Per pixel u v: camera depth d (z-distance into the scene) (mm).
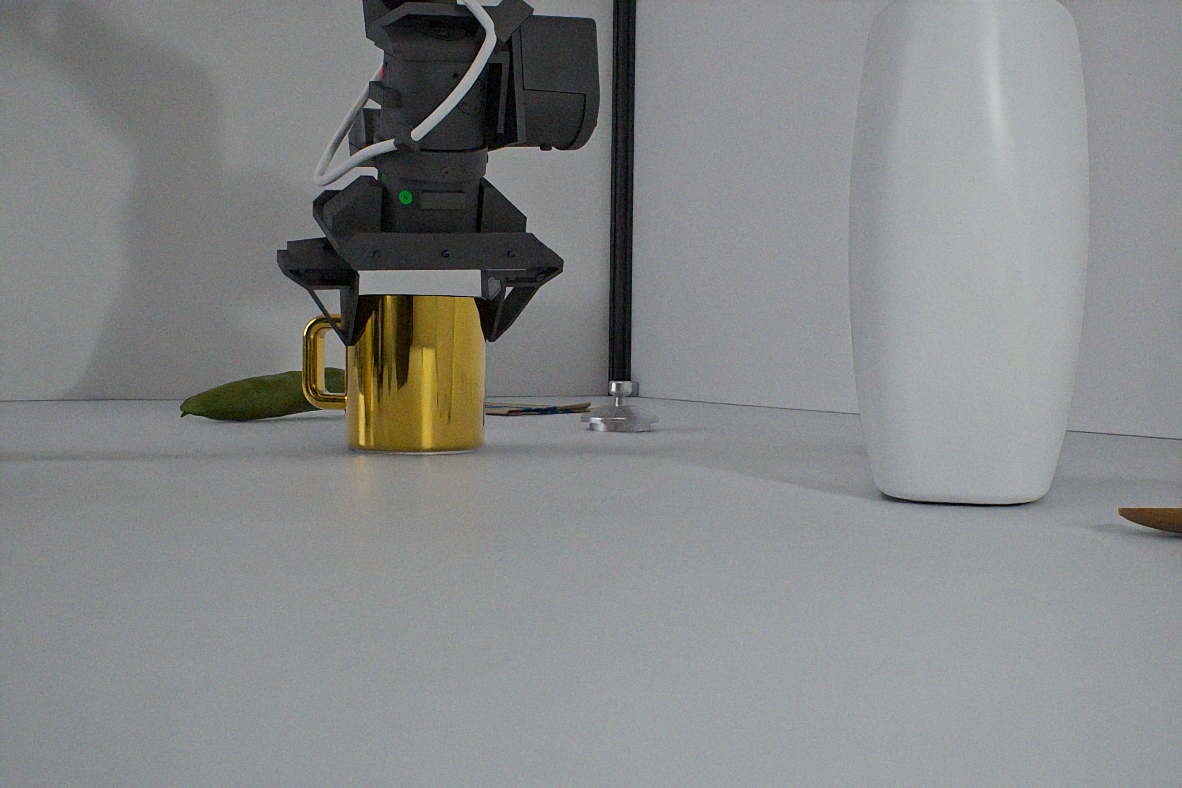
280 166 1513
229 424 1071
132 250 1443
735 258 1518
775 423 1179
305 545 456
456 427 818
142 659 293
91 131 1420
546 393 1676
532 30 784
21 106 1388
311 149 1529
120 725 244
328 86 1535
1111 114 1086
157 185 1453
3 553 431
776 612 353
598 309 1705
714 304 1553
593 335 1703
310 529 494
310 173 1529
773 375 1461
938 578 408
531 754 230
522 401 1533
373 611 348
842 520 538
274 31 1505
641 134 1683
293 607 352
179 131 1461
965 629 335
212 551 441
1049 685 281
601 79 1696
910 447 580
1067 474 744
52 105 1402
